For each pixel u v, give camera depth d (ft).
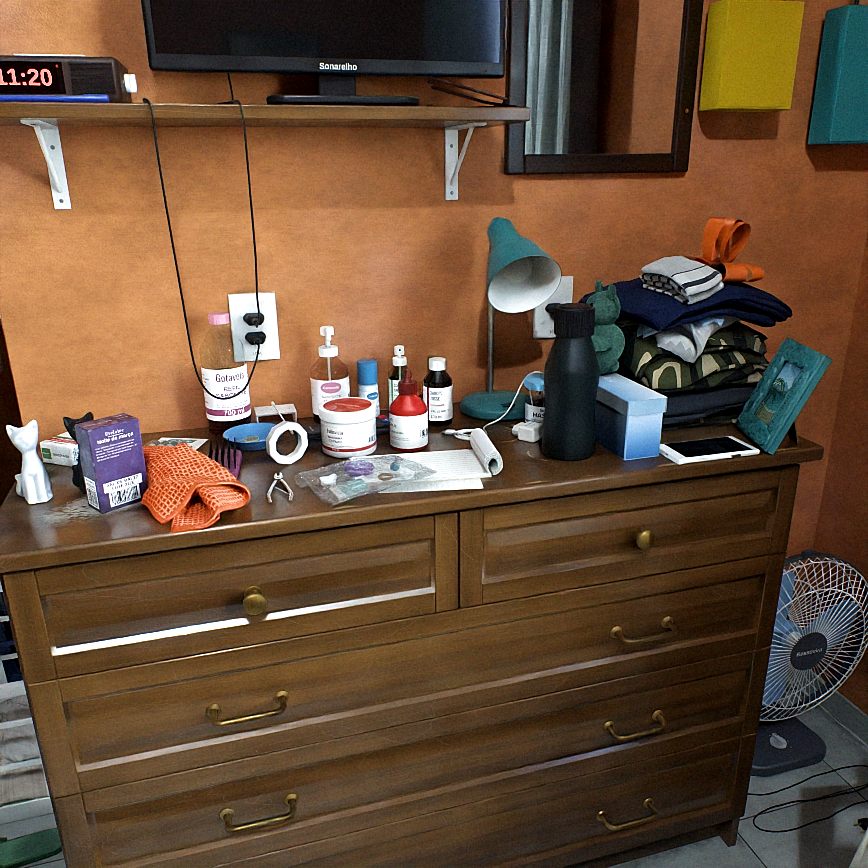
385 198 4.403
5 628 7.223
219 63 3.638
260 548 3.330
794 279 5.394
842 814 5.295
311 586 3.466
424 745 3.967
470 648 3.836
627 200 4.839
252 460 3.914
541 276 4.249
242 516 3.274
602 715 4.249
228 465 3.662
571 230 4.794
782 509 4.137
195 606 3.333
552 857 4.490
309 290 4.445
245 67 3.674
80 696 3.308
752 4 4.401
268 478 3.680
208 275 4.259
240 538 3.226
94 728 3.383
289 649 3.533
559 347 3.714
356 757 3.869
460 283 4.695
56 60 3.358
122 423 3.282
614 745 4.373
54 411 4.253
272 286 4.378
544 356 5.020
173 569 3.246
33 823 5.308
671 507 3.942
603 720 4.261
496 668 3.929
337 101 3.635
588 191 4.745
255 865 3.876
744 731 4.623
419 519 3.512
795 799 5.426
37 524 3.224
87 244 4.035
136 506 3.387
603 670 4.136
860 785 5.541
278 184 4.213
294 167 4.209
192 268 4.223
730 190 5.026
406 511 3.412
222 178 4.122
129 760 3.482
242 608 3.410
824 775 5.637
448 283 4.673
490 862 4.381
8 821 5.300
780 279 5.360
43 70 3.354
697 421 4.323
